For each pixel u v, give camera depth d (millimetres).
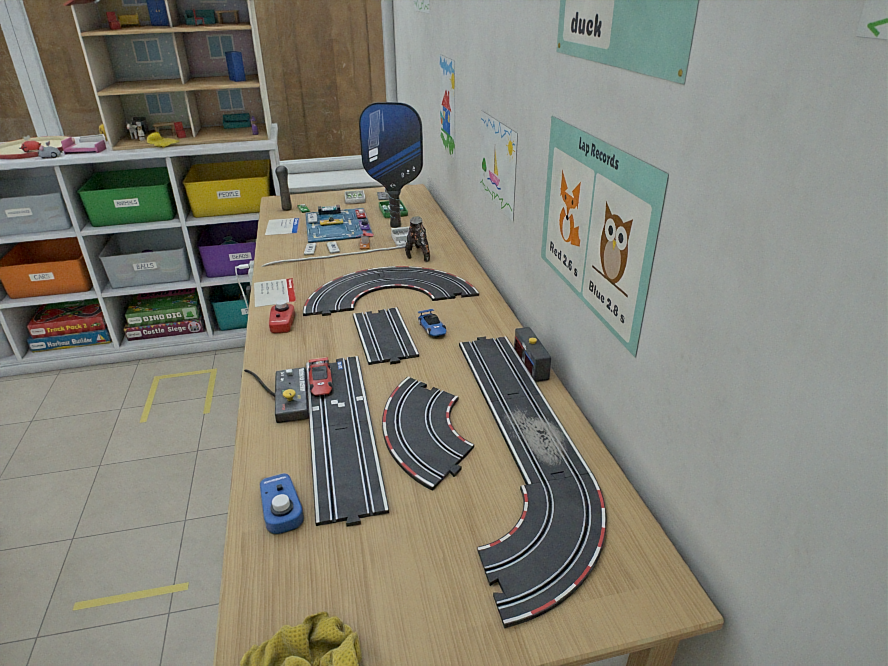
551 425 1096
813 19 544
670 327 847
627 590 806
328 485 971
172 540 1777
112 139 2266
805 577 644
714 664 838
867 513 555
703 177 732
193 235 2532
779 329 640
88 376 2532
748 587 744
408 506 941
